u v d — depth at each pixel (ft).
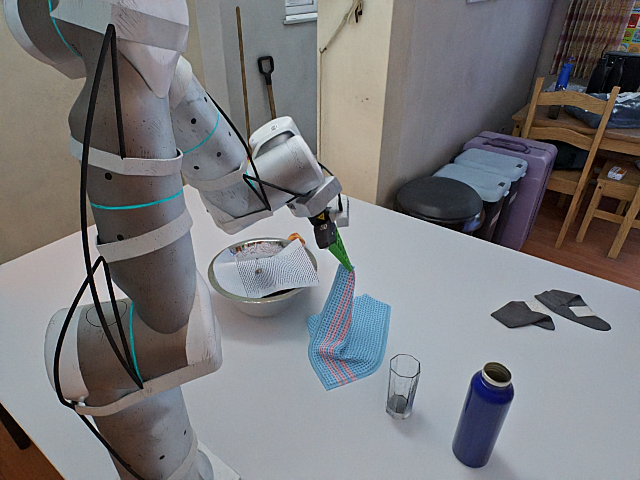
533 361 3.413
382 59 5.152
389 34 4.966
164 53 1.423
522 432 2.895
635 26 9.997
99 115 1.387
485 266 4.488
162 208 1.573
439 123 7.385
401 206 6.049
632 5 9.458
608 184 8.413
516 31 9.020
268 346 3.543
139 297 1.672
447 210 5.696
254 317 3.834
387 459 2.735
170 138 1.566
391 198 6.541
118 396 1.813
